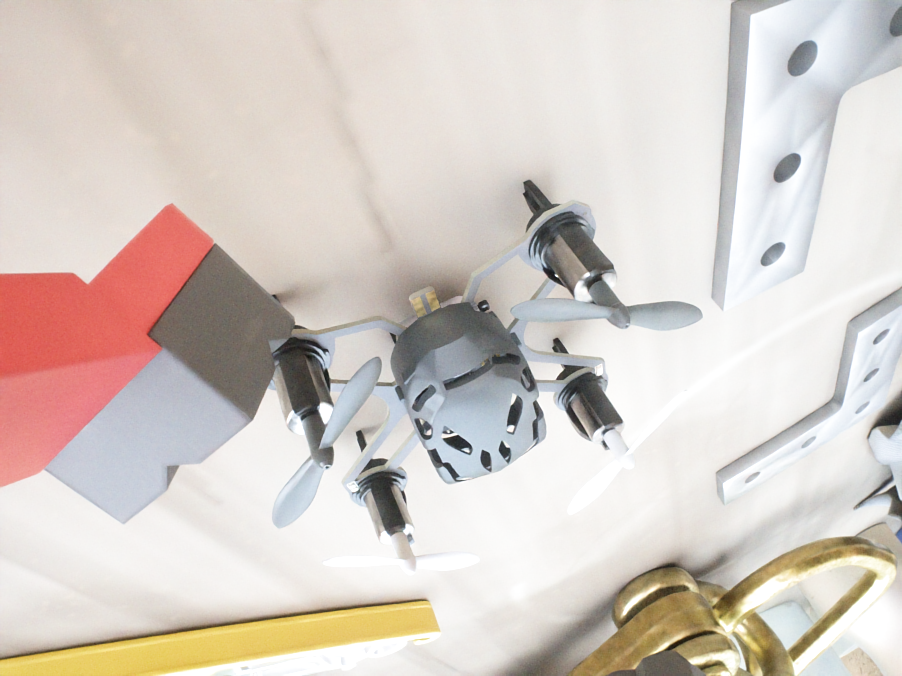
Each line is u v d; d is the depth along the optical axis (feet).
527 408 0.311
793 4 0.277
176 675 0.459
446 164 0.290
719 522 0.765
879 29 0.305
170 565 0.420
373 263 0.313
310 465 0.262
